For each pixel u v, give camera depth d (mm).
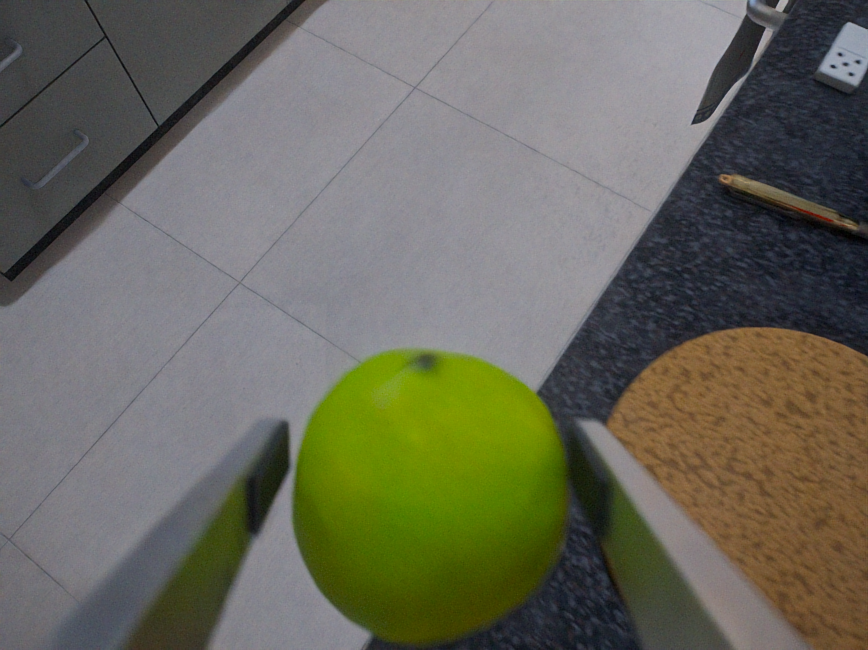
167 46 1346
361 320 1361
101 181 1473
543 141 1528
